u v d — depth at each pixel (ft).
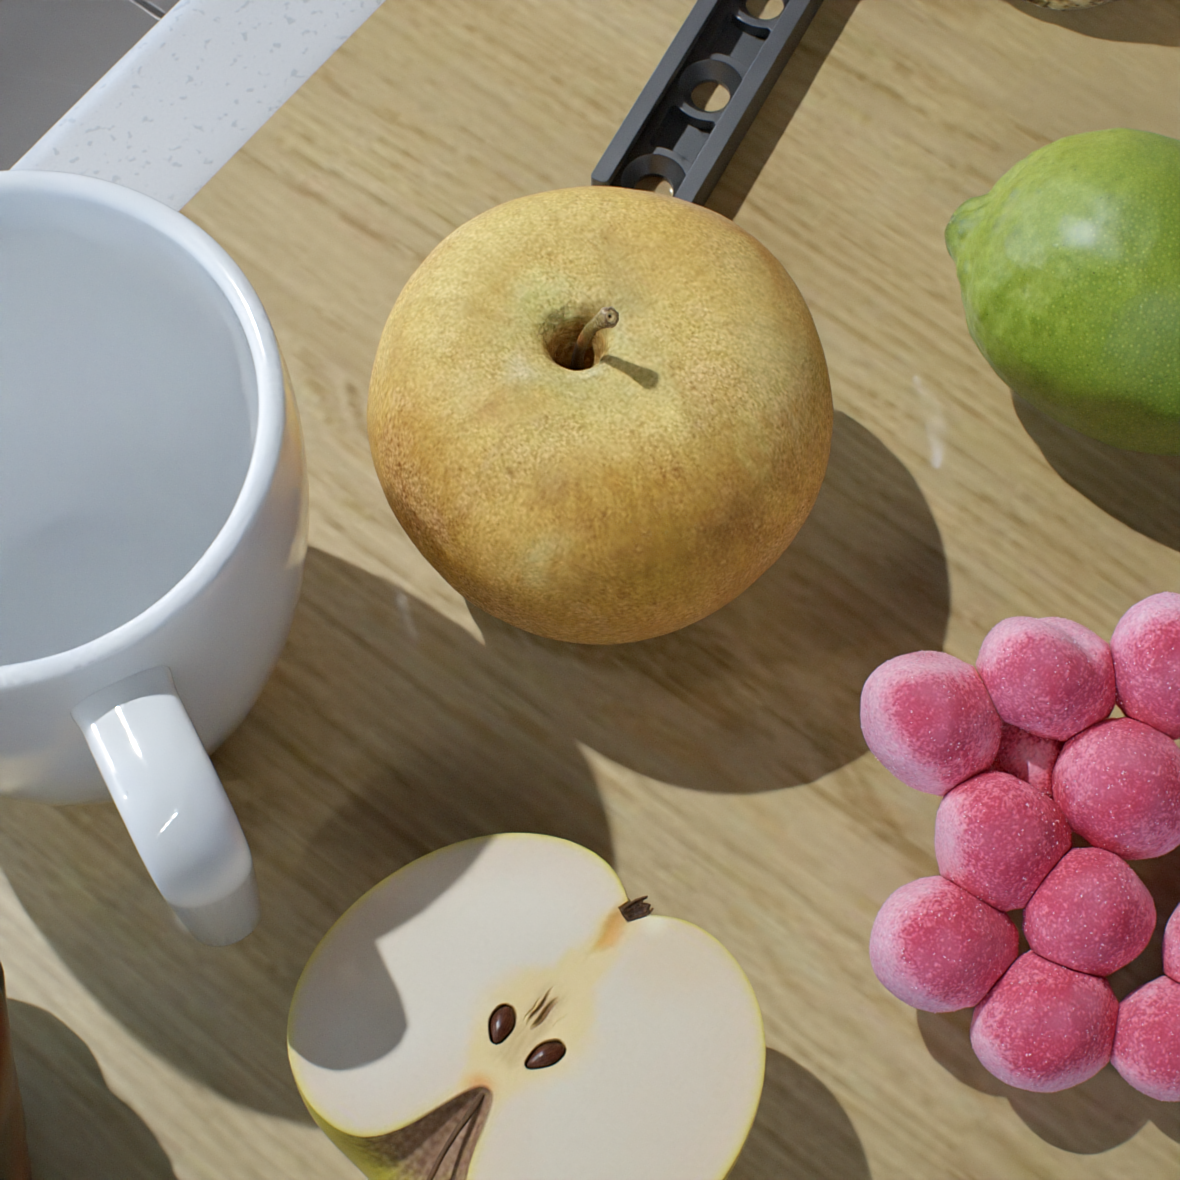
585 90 1.779
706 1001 1.416
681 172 1.738
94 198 1.387
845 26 1.798
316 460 1.673
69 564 1.619
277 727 1.604
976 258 1.590
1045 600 1.631
